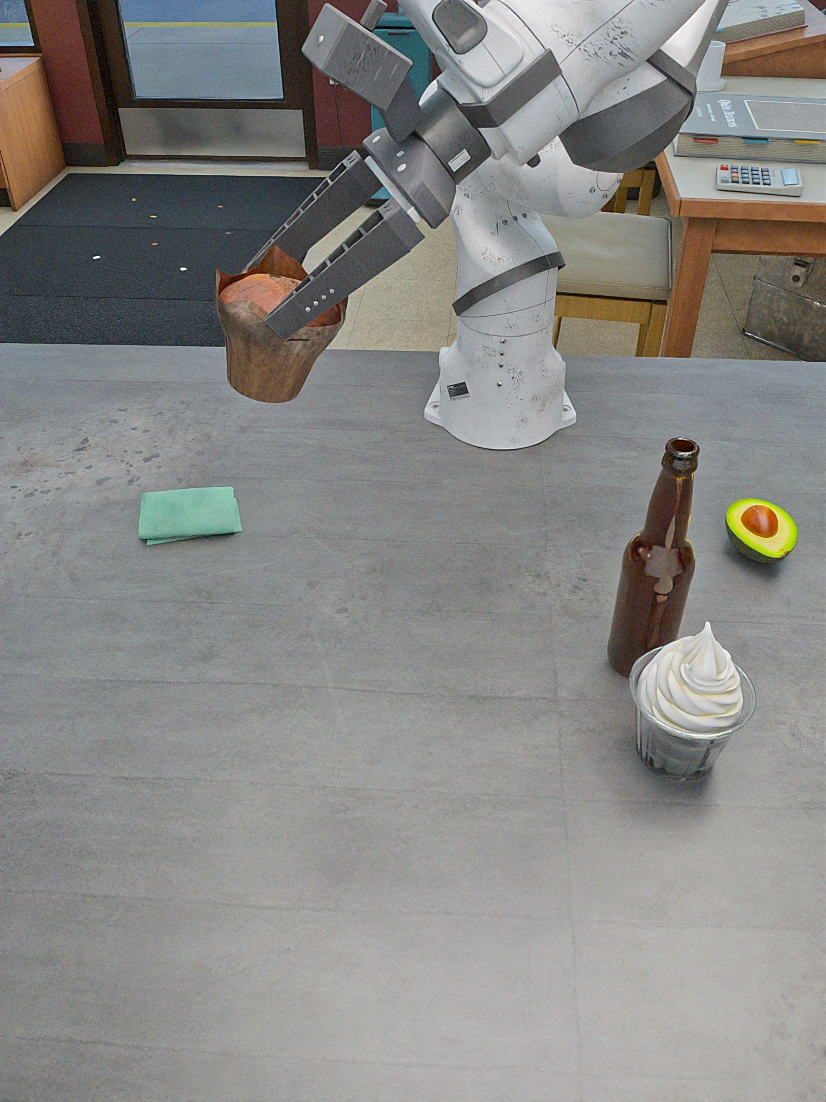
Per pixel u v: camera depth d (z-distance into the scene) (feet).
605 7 1.768
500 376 3.539
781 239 6.064
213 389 4.061
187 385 4.089
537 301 3.376
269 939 2.183
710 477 3.551
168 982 2.105
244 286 2.045
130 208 12.444
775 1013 2.041
